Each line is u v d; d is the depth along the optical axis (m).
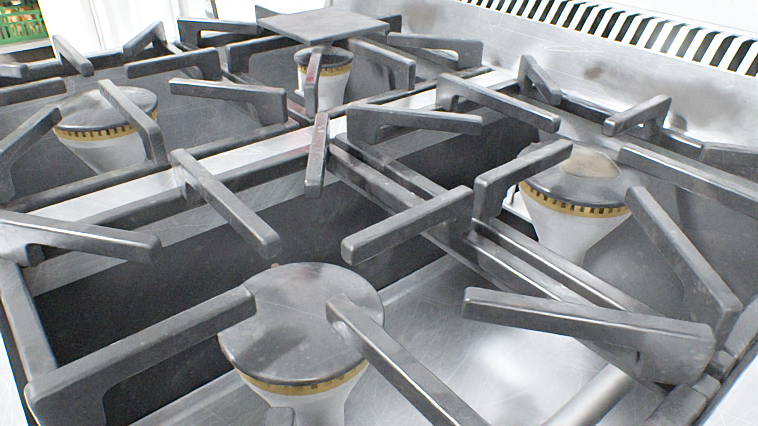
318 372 0.270
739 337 0.288
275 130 0.501
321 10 0.730
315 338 0.284
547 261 0.342
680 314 0.300
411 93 0.593
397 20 0.753
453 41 0.652
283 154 0.460
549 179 0.434
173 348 0.248
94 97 0.561
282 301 0.307
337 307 0.259
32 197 0.397
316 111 0.531
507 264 0.339
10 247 0.327
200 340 0.256
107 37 2.344
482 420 0.208
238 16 1.467
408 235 0.327
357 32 0.650
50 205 0.400
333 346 0.282
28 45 3.155
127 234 0.306
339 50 0.711
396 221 0.321
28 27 3.161
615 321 0.254
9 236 0.321
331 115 0.534
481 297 0.266
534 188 0.434
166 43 0.723
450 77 0.535
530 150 0.479
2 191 0.391
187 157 0.385
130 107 0.461
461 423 0.206
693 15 0.590
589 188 0.422
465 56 0.658
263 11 0.778
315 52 0.597
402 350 0.237
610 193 0.418
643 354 0.259
